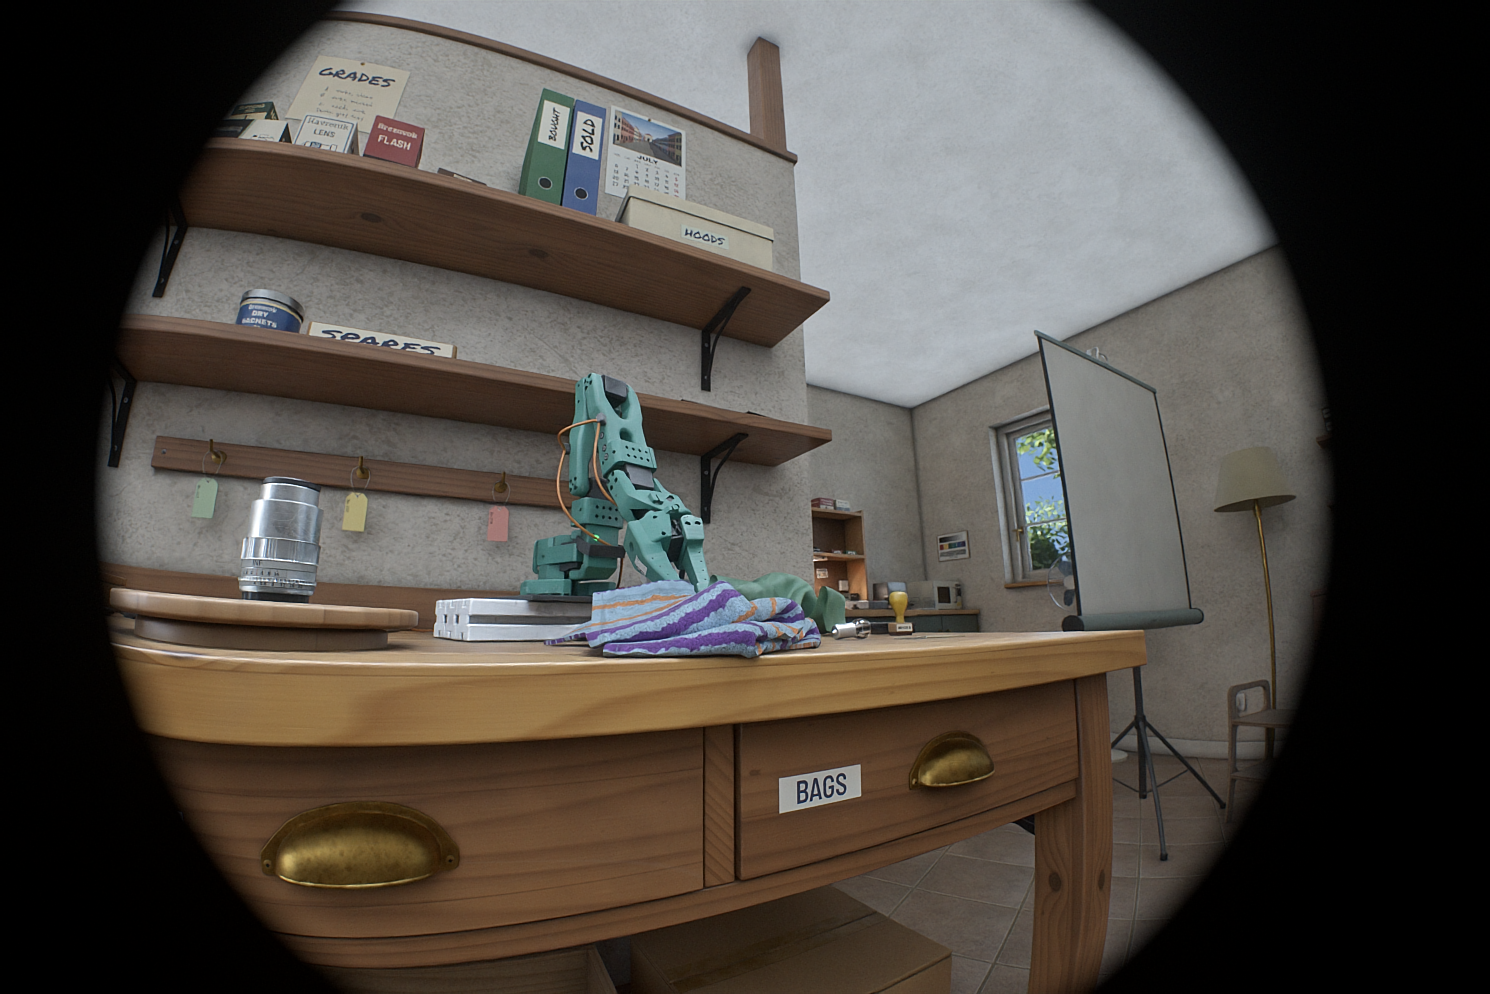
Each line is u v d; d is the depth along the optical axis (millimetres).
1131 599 1834
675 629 331
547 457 1004
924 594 3913
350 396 823
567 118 918
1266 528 2300
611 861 308
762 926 689
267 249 839
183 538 713
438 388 805
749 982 562
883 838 399
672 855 325
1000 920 1245
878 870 1611
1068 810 530
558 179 885
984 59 1599
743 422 966
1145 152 1879
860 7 1462
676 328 1191
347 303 890
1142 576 1906
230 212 766
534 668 276
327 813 247
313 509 362
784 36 1573
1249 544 2372
